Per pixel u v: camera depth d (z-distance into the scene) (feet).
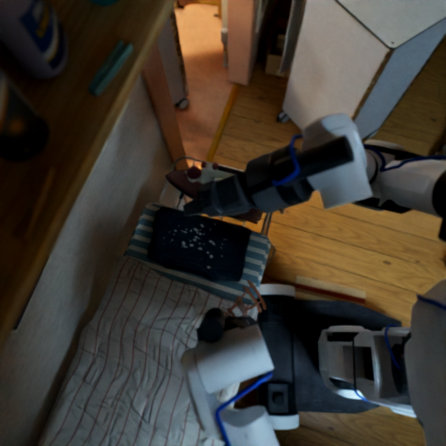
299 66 5.303
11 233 1.029
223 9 6.171
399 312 5.518
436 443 1.362
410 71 4.772
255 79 7.099
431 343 1.378
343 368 3.088
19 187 1.116
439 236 1.547
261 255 2.805
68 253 2.268
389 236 5.942
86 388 2.481
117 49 1.267
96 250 2.650
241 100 6.928
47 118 1.203
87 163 1.154
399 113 6.780
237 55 6.371
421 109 6.805
